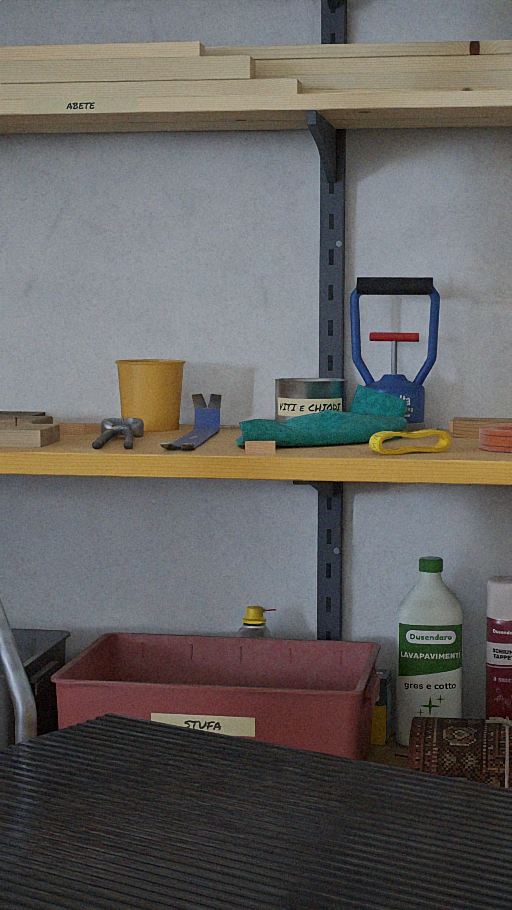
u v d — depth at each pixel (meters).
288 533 2.346
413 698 2.220
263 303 2.319
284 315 2.316
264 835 1.156
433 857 1.112
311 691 1.935
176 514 2.371
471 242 2.262
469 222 2.260
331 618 2.322
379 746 2.236
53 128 2.256
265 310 2.319
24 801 1.233
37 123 2.192
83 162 2.342
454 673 2.217
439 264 2.272
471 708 2.327
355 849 1.128
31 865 1.094
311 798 1.242
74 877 1.071
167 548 2.378
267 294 2.317
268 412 2.333
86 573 2.402
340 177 2.258
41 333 2.378
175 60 2.117
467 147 2.250
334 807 1.221
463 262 2.267
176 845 1.135
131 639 2.261
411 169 2.266
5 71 2.155
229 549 2.363
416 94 1.999
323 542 2.313
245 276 2.319
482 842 1.145
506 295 2.261
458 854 1.118
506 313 2.264
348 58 2.159
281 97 2.027
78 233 2.354
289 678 2.227
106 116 2.105
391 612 2.332
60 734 1.423
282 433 1.942
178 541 2.374
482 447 1.938
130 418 2.125
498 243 2.256
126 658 2.264
